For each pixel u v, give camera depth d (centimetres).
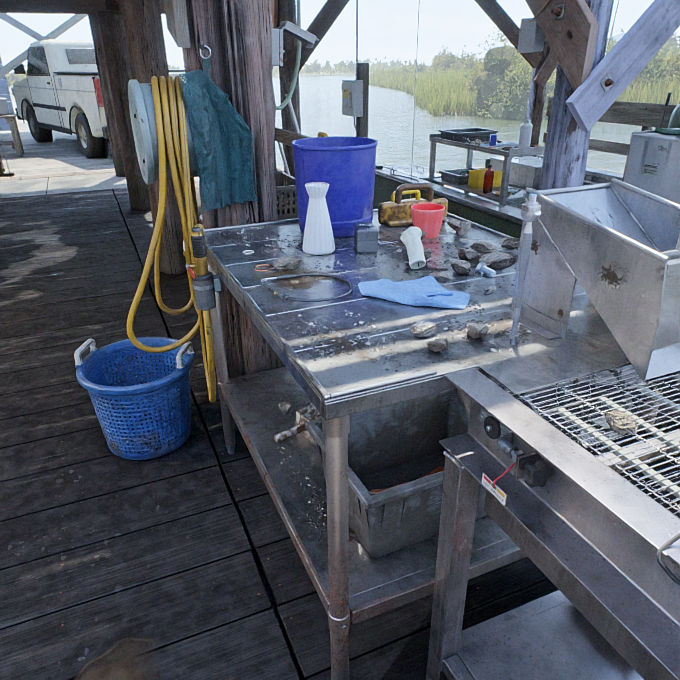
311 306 135.7
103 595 173.0
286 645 157.2
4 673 151.0
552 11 273.2
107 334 340.1
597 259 106.1
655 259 95.0
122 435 224.6
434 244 179.8
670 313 102.9
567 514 91.2
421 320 127.5
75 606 169.4
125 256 477.9
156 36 369.6
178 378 220.6
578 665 127.5
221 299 224.7
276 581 176.5
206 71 180.5
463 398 168.2
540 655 129.7
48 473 224.9
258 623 163.4
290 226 202.0
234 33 181.2
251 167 193.8
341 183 179.1
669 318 103.3
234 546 189.5
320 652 155.1
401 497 130.0
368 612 129.2
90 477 222.3
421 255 156.3
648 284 97.1
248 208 204.3
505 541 145.5
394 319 128.2
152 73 375.7
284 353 115.9
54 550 189.1
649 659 79.7
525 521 92.0
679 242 96.4
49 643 158.7
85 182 782.5
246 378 222.5
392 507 133.6
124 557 186.0
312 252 170.8
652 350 99.1
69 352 319.5
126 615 166.4
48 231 553.6
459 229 188.5
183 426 236.7
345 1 638.3
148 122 177.7
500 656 129.6
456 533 112.9
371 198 189.1
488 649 131.2
